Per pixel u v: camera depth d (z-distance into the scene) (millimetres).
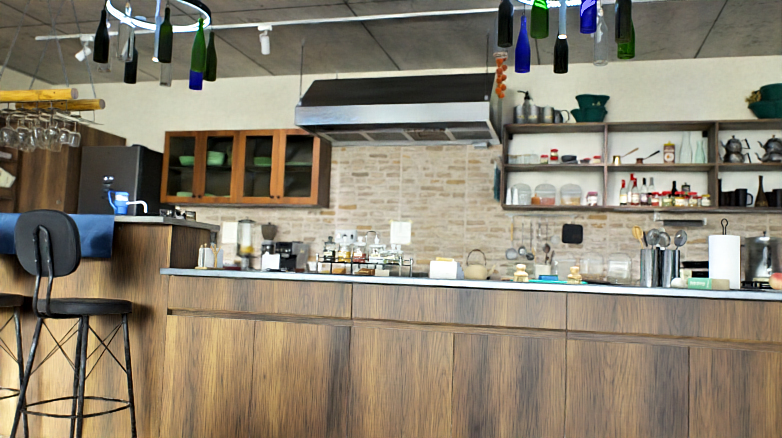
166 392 3231
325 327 3054
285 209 6432
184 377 3213
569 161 5589
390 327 3022
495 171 5601
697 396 2640
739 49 5349
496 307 2867
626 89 5729
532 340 2817
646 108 5675
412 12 4852
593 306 2767
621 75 5749
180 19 5166
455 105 5122
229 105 6685
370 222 6199
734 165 5172
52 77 6941
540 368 2800
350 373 3006
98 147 6231
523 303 2840
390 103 5270
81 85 7157
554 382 2781
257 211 6501
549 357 2794
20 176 6257
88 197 6213
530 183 5848
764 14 4646
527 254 5760
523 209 5747
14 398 3614
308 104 5467
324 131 5899
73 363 3481
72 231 2902
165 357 3248
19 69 6695
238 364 3148
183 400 3204
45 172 6189
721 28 4928
